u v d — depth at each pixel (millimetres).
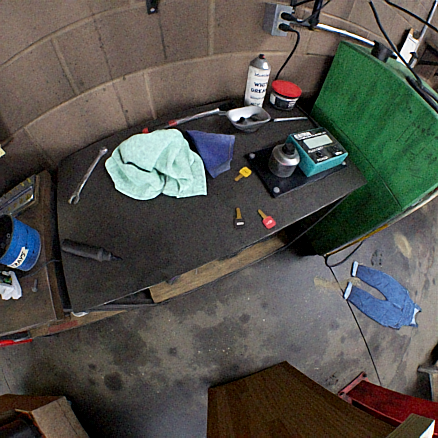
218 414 608
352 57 433
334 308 1156
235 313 1157
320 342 1058
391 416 375
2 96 240
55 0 136
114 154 479
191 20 346
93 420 716
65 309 392
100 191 469
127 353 1008
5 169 408
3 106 263
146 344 1047
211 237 427
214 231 432
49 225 457
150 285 379
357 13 361
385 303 1130
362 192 692
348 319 1115
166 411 840
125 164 448
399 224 1446
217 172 470
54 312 333
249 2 327
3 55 159
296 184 481
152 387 916
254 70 482
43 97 333
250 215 450
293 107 621
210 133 557
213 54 472
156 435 732
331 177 508
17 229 317
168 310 1152
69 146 517
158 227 433
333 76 557
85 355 961
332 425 303
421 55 578
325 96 650
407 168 450
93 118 486
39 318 319
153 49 388
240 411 595
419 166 401
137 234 424
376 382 851
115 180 469
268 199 469
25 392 670
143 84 474
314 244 1182
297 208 462
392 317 1072
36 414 374
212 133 557
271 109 627
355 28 437
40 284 356
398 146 453
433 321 996
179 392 914
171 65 458
